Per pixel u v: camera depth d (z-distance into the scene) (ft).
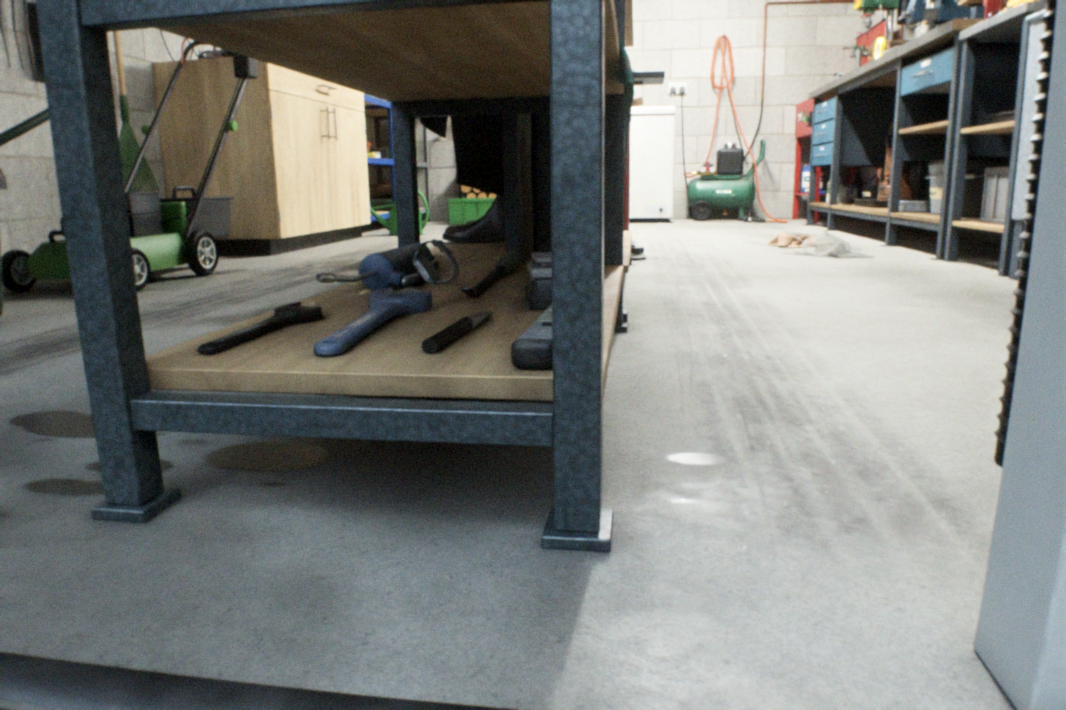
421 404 2.116
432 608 1.772
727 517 2.229
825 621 1.683
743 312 5.697
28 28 8.427
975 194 9.329
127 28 2.007
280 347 2.561
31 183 8.594
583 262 1.891
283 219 11.137
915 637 1.608
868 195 14.775
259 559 2.014
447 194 20.643
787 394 3.499
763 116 18.986
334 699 1.428
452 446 2.881
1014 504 1.403
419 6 1.887
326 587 1.870
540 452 2.802
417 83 4.043
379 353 2.445
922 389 3.537
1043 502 1.298
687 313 5.688
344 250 11.836
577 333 1.936
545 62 3.418
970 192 9.362
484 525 2.207
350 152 13.702
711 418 3.166
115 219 2.125
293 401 2.163
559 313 1.931
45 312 6.295
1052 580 1.258
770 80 18.761
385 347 2.534
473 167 5.618
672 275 7.997
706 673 1.514
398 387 2.184
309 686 1.490
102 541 2.116
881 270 8.235
